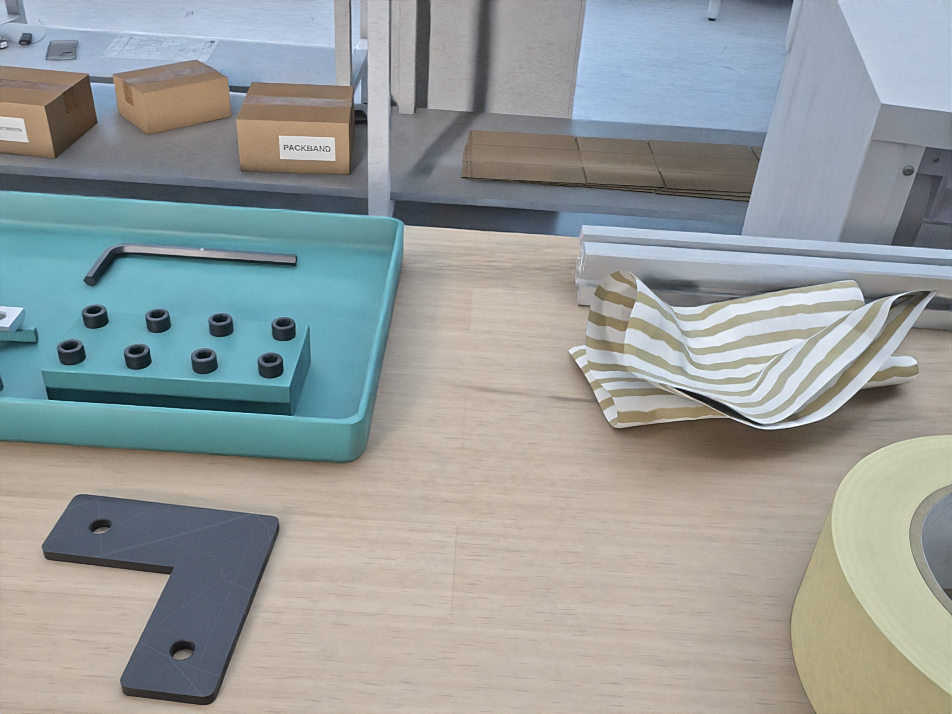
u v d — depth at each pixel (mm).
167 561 310
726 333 433
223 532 322
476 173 2117
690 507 352
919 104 702
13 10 2911
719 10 4332
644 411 382
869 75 755
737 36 3995
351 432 349
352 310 444
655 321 391
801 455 380
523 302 465
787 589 321
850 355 379
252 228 488
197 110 2263
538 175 2129
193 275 461
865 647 255
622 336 418
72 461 352
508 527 337
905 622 250
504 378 412
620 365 409
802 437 390
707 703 282
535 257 503
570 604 310
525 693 281
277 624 296
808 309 435
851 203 750
